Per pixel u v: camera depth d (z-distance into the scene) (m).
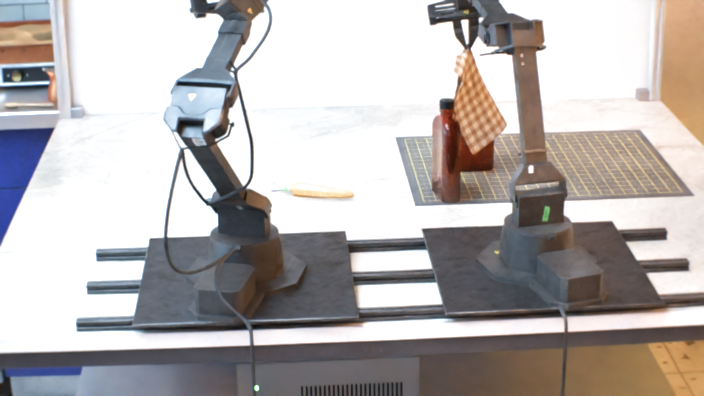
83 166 3.060
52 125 3.486
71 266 2.530
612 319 2.311
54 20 3.308
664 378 3.465
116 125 3.344
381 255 2.563
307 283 2.385
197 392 3.437
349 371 2.959
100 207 2.817
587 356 3.591
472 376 3.500
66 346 2.263
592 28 3.436
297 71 3.427
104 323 2.266
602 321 2.311
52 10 3.299
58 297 2.401
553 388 3.431
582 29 3.435
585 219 2.719
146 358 2.292
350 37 3.405
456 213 2.760
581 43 3.448
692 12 4.165
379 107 3.452
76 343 2.263
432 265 2.452
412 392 2.988
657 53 3.446
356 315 2.262
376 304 2.362
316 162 3.063
